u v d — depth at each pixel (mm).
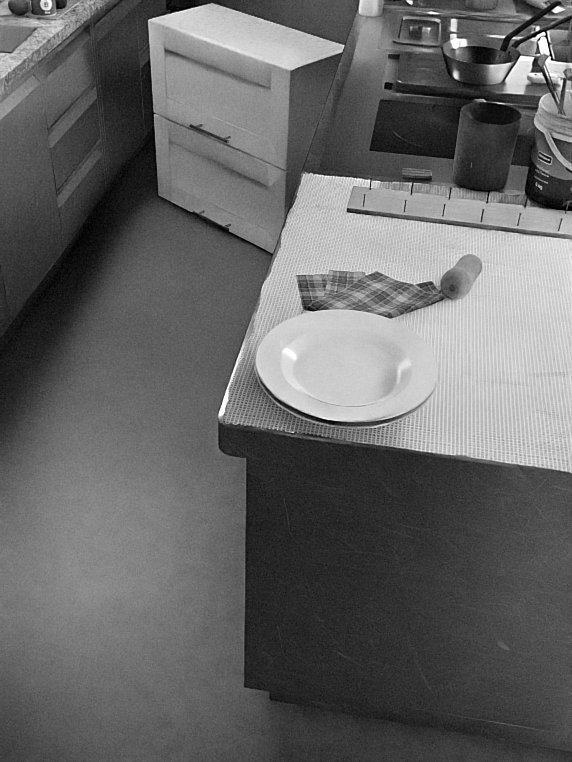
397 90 2549
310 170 2094
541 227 1879
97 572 2249
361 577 1592
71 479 2507
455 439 1355
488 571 1526
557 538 1449
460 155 2012
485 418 1399
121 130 3727
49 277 3148
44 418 2708
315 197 1981
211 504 2448
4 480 2495
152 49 3486
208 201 3678
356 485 1451
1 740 1887
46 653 2058
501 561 1505
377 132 2287
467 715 1804
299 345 1489
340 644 1727
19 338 3030
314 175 2070
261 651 1786
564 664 1649
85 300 3228
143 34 3855
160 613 2157
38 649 2066
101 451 2601
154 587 2218
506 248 1827
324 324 1524
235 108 3315
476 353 1533
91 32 3245
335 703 1947
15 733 1900
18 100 2727
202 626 2131
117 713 1945
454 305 1651
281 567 1612
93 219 3700
